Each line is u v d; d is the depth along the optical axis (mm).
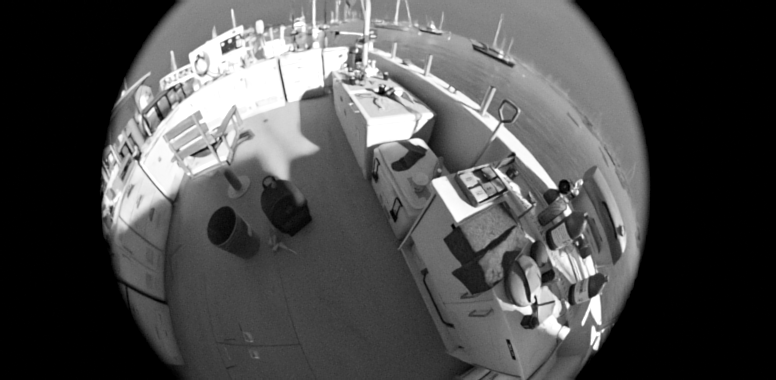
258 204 1325
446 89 1200
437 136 1464
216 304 735
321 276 1049
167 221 939
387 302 978
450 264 596
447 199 517
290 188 1075
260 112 2283
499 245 402
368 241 1231
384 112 1140
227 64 1562
